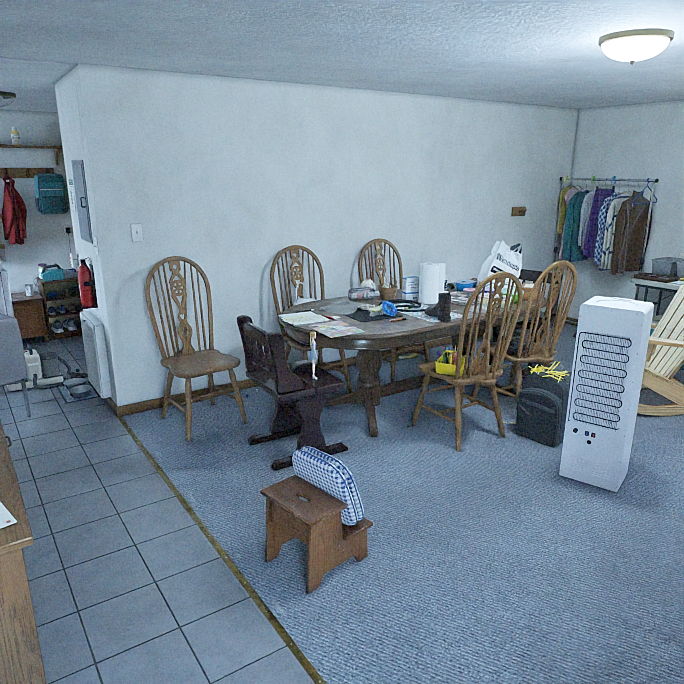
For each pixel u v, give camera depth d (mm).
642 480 3305
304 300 4412
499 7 2249
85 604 2360
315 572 2418
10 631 1613
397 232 5150
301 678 2021
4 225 5687
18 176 5725
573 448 3265
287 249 4479
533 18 2414
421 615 2305
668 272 5289
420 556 2655
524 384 3789
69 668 2059
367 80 4147
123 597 2399
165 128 3849
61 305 6047
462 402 4146
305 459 2532
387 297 4325
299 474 2642
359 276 4873
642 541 2765
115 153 3716
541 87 4489
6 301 4808
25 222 5827
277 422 3771
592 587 2461
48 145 5821
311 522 2308
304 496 2506
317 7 2254
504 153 5655
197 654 2119
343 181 4713
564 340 5980
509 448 3678
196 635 2205
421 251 5361
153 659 2098
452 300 4149
